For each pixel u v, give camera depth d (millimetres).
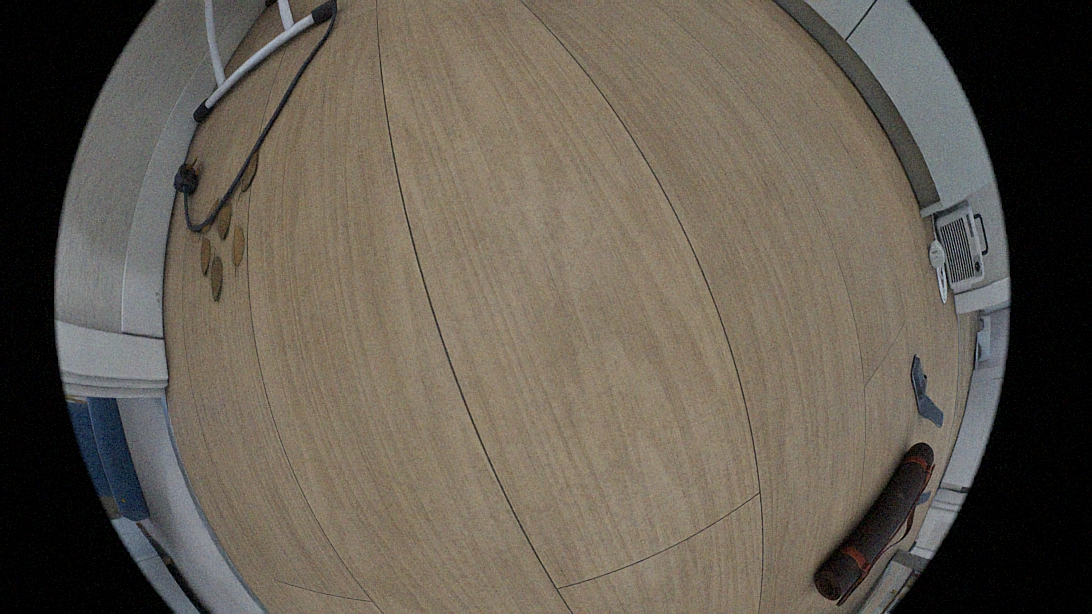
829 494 159
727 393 185
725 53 242
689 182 210
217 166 235
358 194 213
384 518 173
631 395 187
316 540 166
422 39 246
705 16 259
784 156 216
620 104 223
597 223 205
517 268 201
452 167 214
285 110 239
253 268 207
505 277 200
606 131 218
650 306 196
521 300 198
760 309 193
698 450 179
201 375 190
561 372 190
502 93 226
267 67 269
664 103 224
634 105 223
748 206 207
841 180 214
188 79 188
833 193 211
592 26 245
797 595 127
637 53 236
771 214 206
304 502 173
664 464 178
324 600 148
